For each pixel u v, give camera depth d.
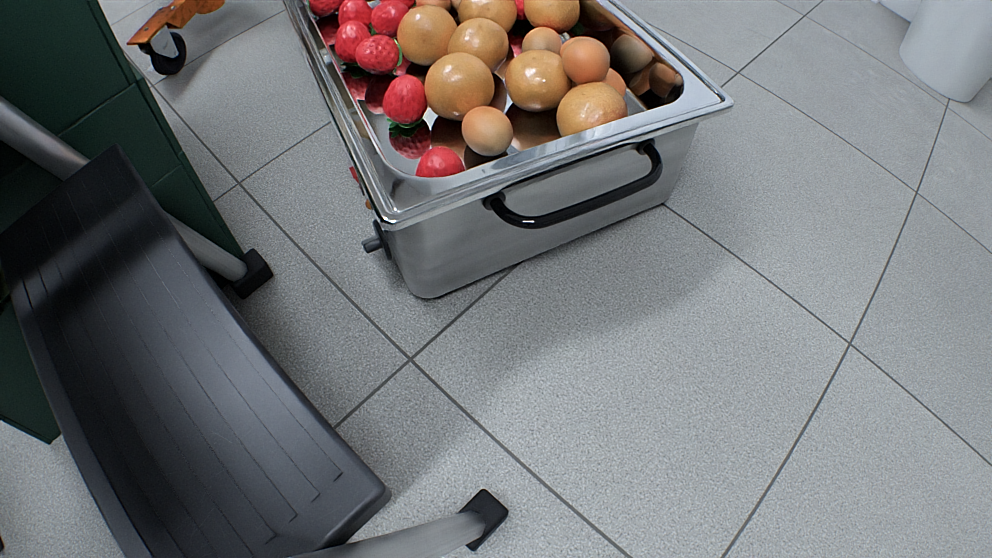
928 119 0.760
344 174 0.612
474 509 0.403
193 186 0.421
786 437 0.470
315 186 0.601
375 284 0.536
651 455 0.459
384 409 0.470
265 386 0.226
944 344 0.529
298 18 0.526
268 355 0.237
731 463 0.456
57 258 0.257
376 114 0.528
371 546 0.211
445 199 0.387
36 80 0.255
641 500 0.438
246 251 0.550
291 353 0.492
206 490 0.201
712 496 0.441
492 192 0.402
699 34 0.813
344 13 0.562
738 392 0.493
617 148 0.434
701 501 0.438
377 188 0.391
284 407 0.222
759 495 0.441
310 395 0.472
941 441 0.467
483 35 0.506
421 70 0.569
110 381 0.221
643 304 0.539
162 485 0.199
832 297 0.555
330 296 0.527
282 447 0.214
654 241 0.581
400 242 0.443
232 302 0.517
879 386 0.500
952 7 0.689
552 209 0.491
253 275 0.507
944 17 0.714
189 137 0.643
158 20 0.644
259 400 0.224
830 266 0.577
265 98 0.684
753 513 0.433
